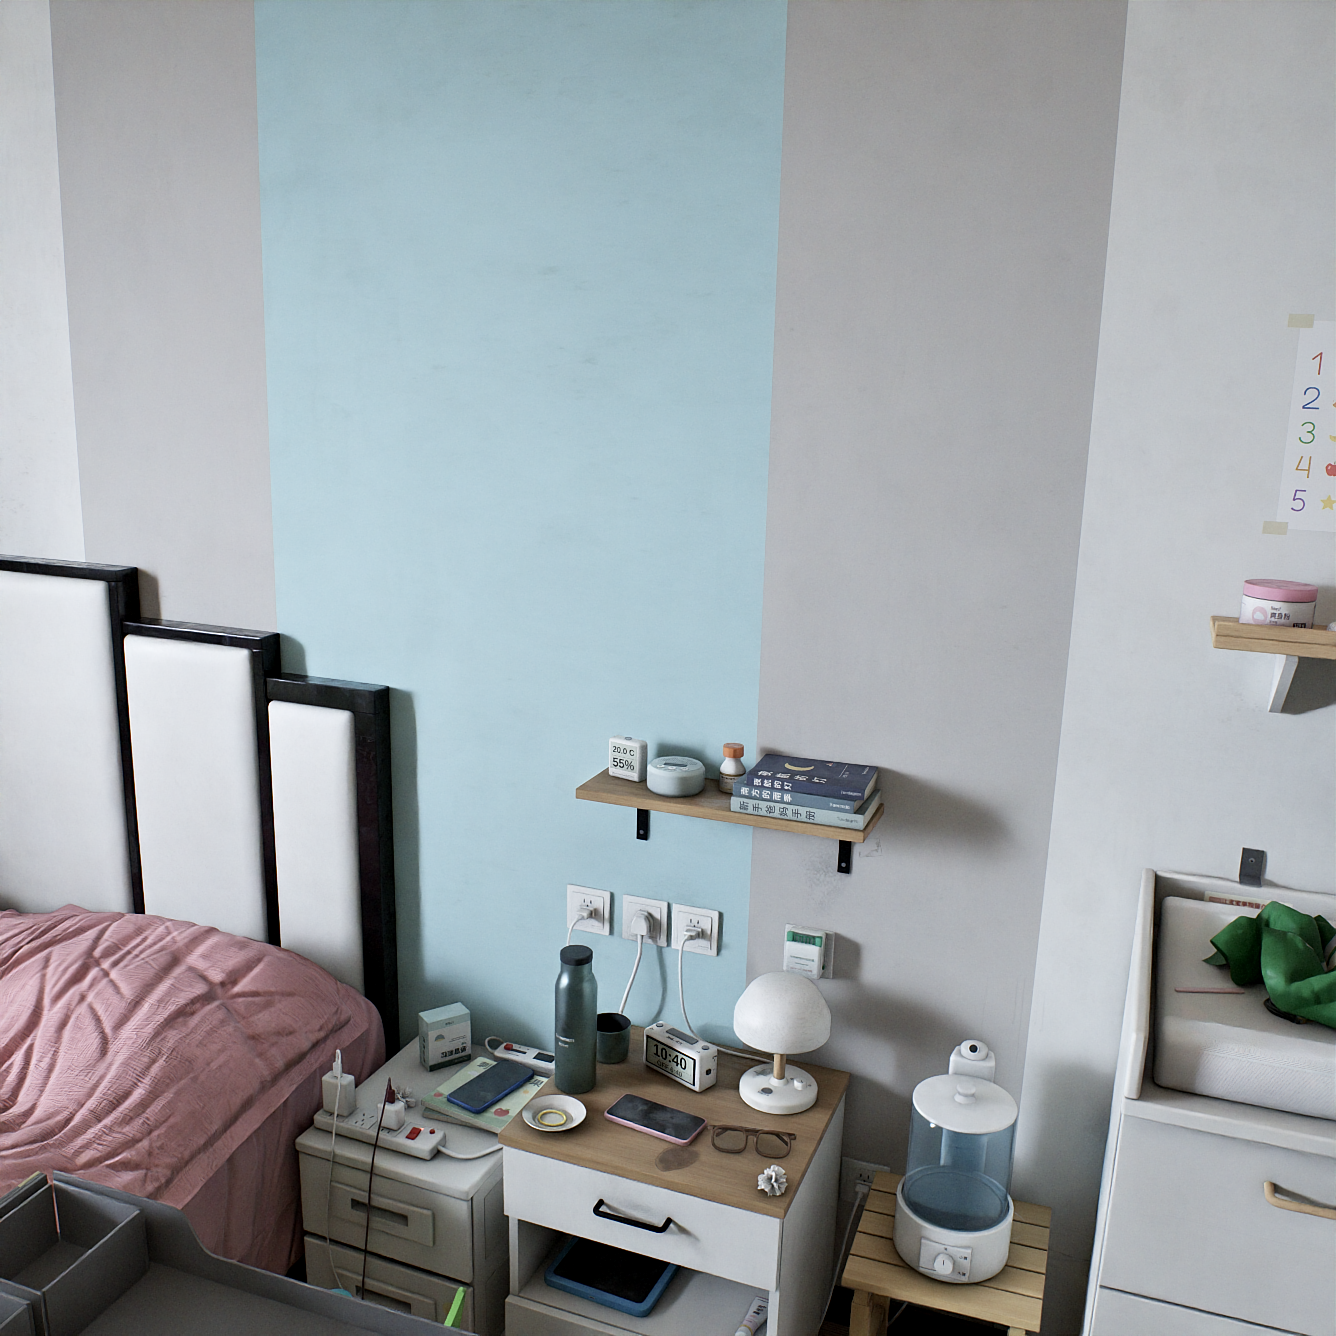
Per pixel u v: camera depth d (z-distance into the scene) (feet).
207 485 7.883
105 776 8.380
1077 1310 6.867
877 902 6.803
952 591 6.306
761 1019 6.462
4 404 8.380
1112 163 5.629
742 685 6.830
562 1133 6.365
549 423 6.927
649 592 6.917
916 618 6.402
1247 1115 4.532
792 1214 6.078
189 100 7.350
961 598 6.296
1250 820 6.002
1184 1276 4.823
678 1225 6.068
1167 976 5.418
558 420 6.903
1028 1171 6.803
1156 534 5.894
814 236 6.189
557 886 7.539
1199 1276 4.801
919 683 6.466
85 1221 3.212
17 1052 6.557
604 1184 6.180
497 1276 6.938
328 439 7.479
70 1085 6.242
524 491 7.070
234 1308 3.062
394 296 7.117
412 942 8.035
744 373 6.465
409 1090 7.261
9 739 8.640
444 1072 7.593
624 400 6.737
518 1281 6.606
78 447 8.214
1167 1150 4.745
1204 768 6.032
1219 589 5.841
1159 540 5.894
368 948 7.948
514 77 6.584
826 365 6.301
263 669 7.777
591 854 7.404
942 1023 6.810
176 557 8.096
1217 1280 4.777
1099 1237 5.328
